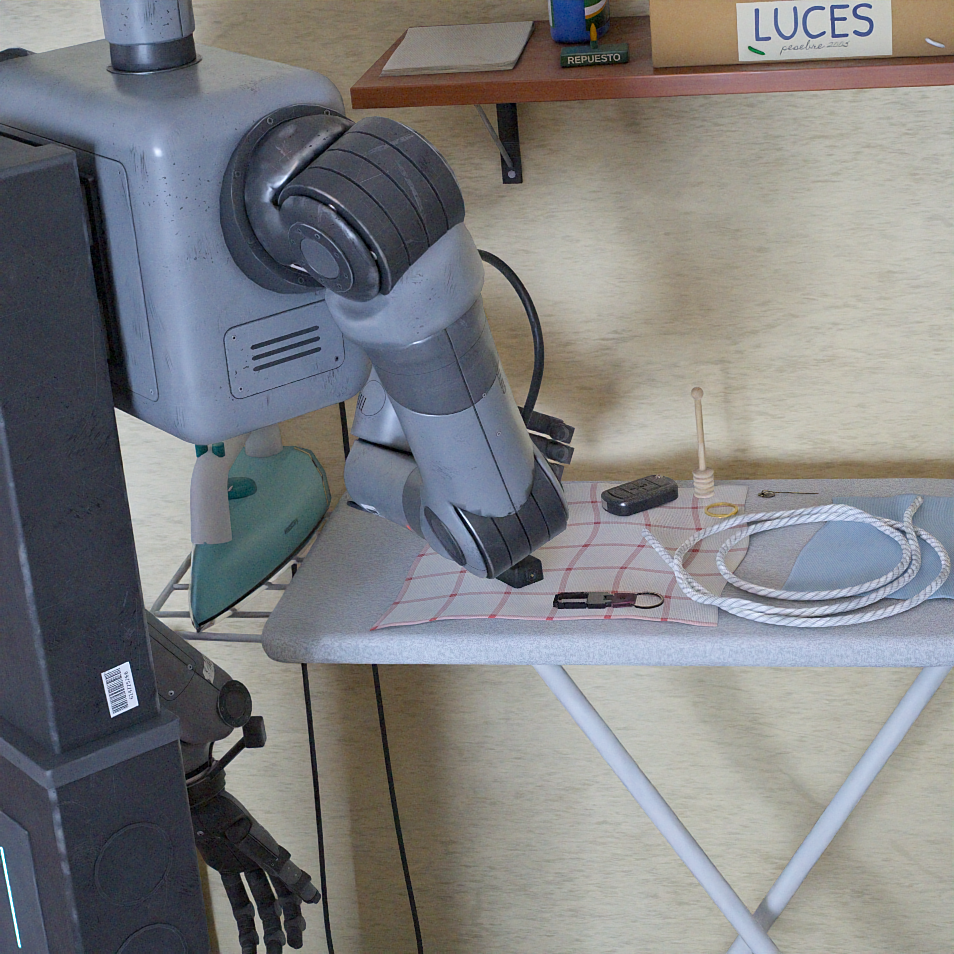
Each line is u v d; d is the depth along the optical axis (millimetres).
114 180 1655
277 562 2304
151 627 2121
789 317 2410
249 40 2401
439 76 2147
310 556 2297
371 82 2149
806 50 2075
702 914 2696
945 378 2404
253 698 2695
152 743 1774
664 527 2287
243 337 1685
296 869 2278
